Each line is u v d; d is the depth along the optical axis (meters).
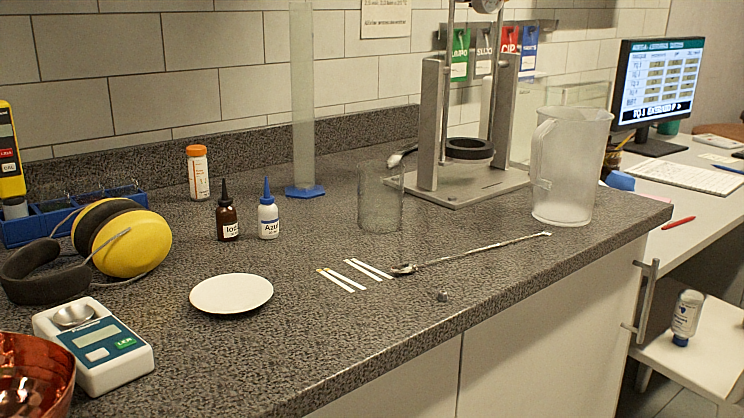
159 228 0.719
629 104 1.873
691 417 1.829
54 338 0.550
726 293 1.860
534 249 0.832
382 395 0.660
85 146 0.968
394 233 0.877
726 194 1.560
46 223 0.819
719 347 1.431
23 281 0.638
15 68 0.871
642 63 1.849
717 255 1.857
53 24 0.889
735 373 1.335
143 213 0.717
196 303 0.646
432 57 1.453
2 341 0.497
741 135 2.393
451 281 0.736
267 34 1.136
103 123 0.978
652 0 2.132
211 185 1.071
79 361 0.516
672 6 2.252
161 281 0.721
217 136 1.100
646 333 1.482
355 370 0.571
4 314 0.640
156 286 0.709
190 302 0.675
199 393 0.524
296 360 0.574
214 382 0.539
